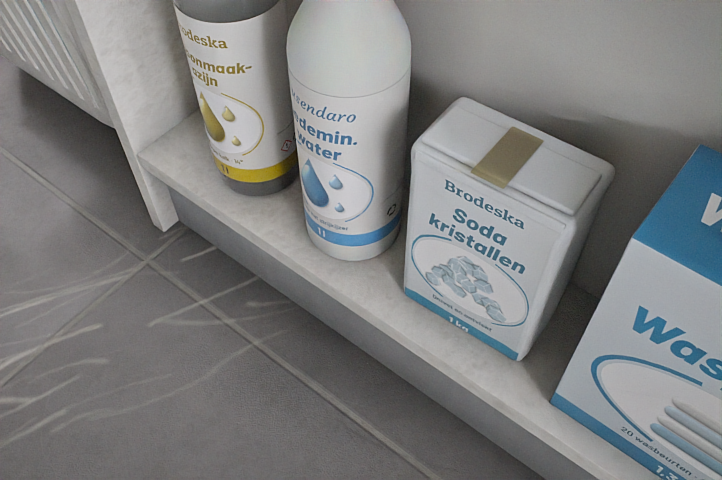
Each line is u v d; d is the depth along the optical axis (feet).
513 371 1.709
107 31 1.848
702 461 1.402
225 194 2.064
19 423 2.052
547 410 1.648
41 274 2.373
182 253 2.421
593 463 1.574
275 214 2.016
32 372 2.151
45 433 2.033
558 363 1.722
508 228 1.386
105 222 2.508
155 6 1.935
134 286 2.340
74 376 2.142
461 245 1.516
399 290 1.855
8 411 2.075
